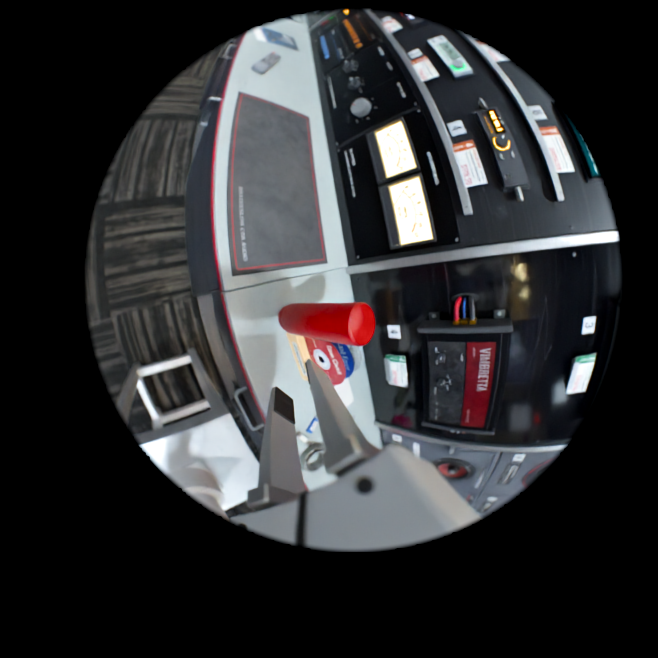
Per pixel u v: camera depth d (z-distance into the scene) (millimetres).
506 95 205
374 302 518
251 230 338
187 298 849
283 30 339
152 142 575
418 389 472
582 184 164
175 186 772
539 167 221
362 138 444
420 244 412
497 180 285
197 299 897
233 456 304
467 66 215
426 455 479
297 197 428
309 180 459
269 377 340
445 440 422
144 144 532
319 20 395
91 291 360
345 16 320
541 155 208
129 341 533
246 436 952
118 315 499
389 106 375
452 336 349
